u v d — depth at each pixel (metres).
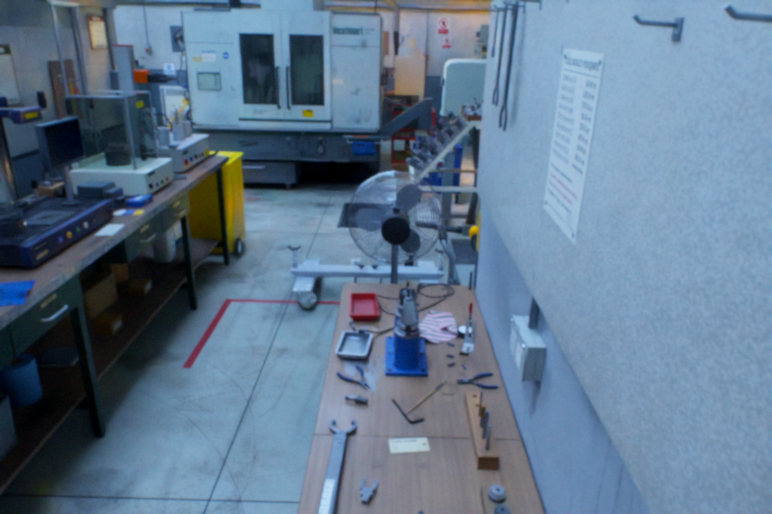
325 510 1.096
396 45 8.603
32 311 2.044
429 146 4.490
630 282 0.716
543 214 1.128
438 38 10.549
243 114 6.529
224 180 4.618
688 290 0.578
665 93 0.637
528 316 1.301
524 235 1.282
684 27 0.599
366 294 2.028
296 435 2.706
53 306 2.172
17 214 2.277
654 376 0.646
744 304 0.487
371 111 6.545
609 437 0.833
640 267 0.689
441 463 1.259
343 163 8.626
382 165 8.554
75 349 2.941
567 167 0.979
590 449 0.908
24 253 2.193
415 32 10.517
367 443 1.316
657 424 0.636
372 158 6.736
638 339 0.689
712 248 0.537
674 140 0.614
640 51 0.704
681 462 0.583
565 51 1.007
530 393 1.291
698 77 0.569
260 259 4.832
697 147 0.567
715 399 0.526
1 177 2.472
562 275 0.996
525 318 1.292
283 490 2.376
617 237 0.760
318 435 1.338
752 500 0.470
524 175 1.296
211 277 4.449
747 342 0.481
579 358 0.898
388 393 1.504
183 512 2.254
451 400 1.481
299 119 6.541
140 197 3.114
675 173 0.610
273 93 7.721
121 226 2.750
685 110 0.592
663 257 0.632
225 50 6.326
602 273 0.810
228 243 4.817
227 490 2.369
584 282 0.883
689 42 0.588
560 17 1.046
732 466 0.498
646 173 0.679
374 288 2.135
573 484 0.985
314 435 1.338
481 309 1.990
